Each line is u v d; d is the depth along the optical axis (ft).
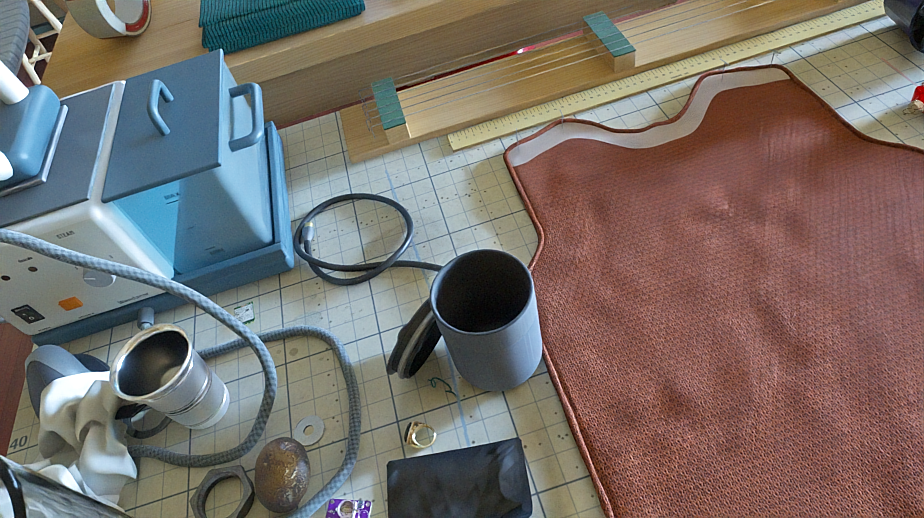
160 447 1.850
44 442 1.817
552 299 1.935
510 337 1.538
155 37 2.924
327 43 2.653
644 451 1.596
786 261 1.874
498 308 1.871
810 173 2.070
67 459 1.829
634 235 2.042
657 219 2.066
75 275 1.960
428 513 1.601
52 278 1.944
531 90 2.602
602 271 1.974
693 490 1.513
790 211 1.989
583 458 1.609
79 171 1.928
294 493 1.606
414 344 1.676
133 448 1.851
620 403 1.685
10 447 1.975
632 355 1.771
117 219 1.901
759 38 2.587
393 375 1.891
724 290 1.846
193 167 1.845
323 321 2.072
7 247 1.815
